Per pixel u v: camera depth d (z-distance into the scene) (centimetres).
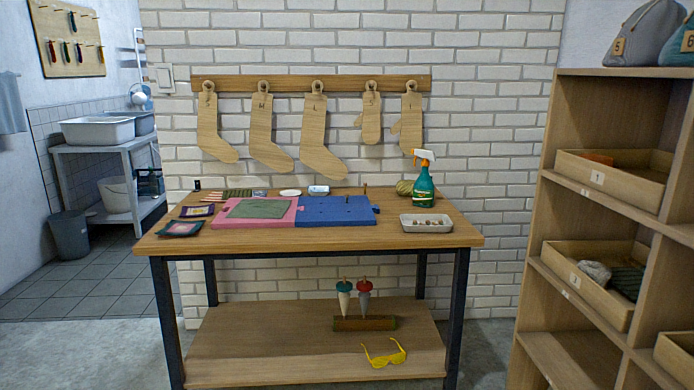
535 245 126.1
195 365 150.2
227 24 157.3
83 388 162.7
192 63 161.2
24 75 250.9
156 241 124.0
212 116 162.5
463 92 171.3
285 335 167.1
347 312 182.8
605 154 114.7
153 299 225.1
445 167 181.2
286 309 185.1
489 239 193.7
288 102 168.2
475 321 205.7
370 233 129.9
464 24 162.7
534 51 167.7
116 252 282.5
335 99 169.0
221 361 152.3
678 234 73.1
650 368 80.0
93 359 178.9
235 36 158.9
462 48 165.8
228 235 128.4
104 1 345.8
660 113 115.3
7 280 234.4
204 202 159.9
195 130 169.4
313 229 133.2
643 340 84.7
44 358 179.5
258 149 167.4
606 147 117.4
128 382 165.8
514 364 140.2
